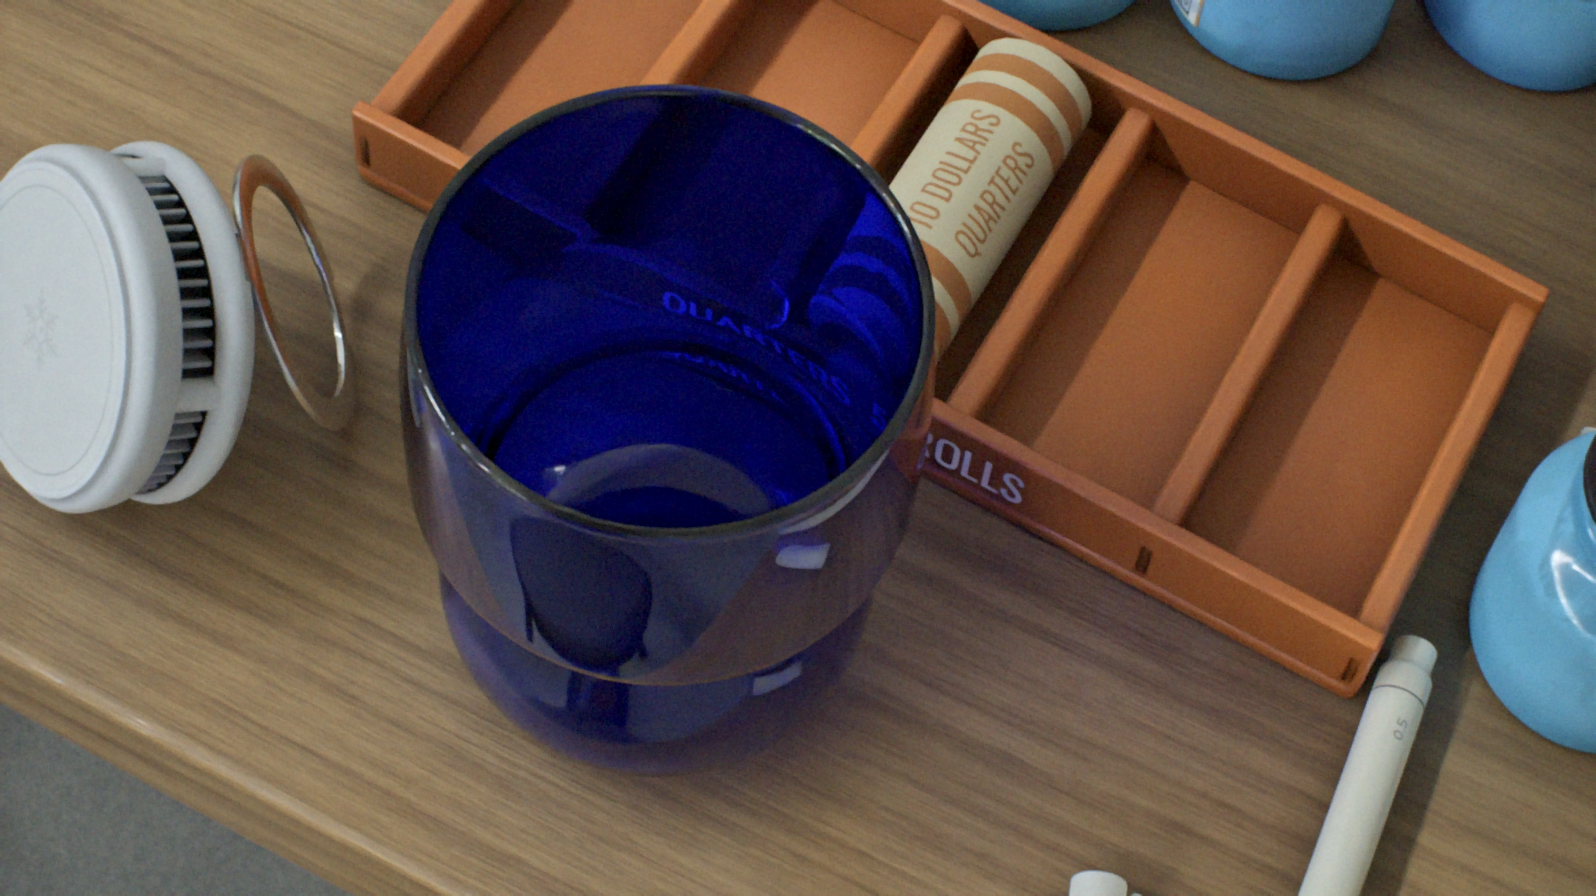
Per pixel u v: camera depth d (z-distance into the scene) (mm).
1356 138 599
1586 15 585
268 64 590
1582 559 502
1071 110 566
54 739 1323
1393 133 600
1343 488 550
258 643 524
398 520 539
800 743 521
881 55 595
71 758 1319
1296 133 598
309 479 542
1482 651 533
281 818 513
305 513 538
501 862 506
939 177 550
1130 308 567
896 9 592
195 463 509
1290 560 541
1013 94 560
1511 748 529
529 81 586
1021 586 540
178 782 526
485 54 589
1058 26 604
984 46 586
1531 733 531
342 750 515
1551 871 517
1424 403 561
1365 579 540
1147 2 613
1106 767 523
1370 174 594
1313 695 532
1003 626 536
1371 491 550
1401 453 554
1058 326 564
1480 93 607
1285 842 517
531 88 585
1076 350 561
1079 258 565
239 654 523
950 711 526
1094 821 517
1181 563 525
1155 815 518
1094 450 550
